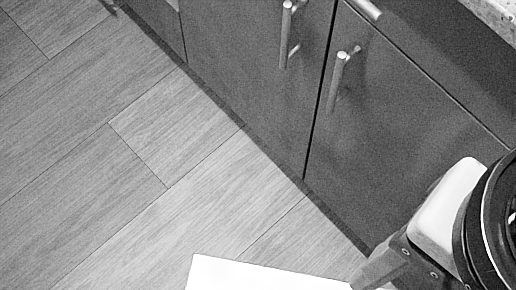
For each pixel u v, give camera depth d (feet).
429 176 3.011
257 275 2.139
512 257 0.838
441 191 0.961
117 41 5.112
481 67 2.219
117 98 4.953
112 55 5.071
